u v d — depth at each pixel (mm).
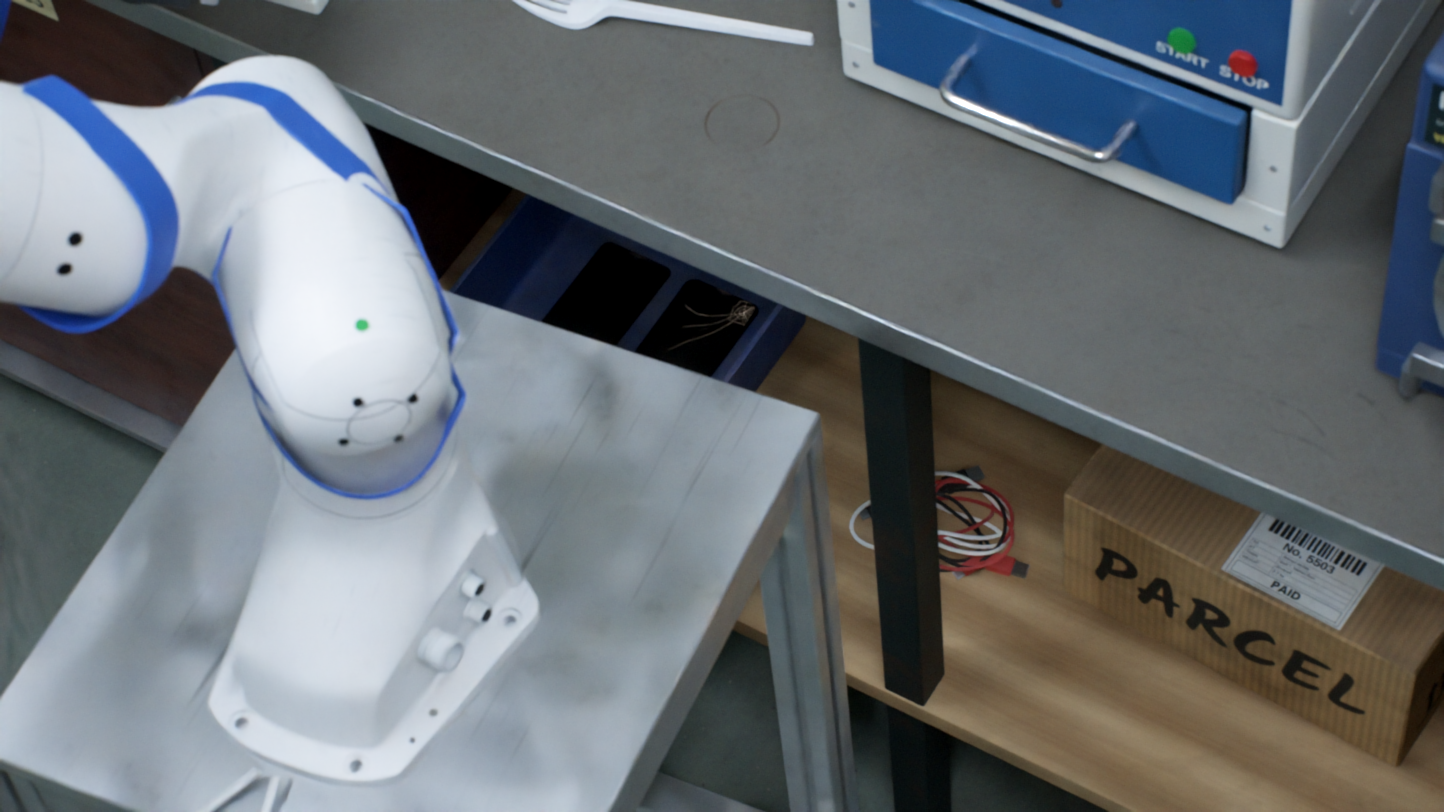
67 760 1966
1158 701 2507
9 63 2554
